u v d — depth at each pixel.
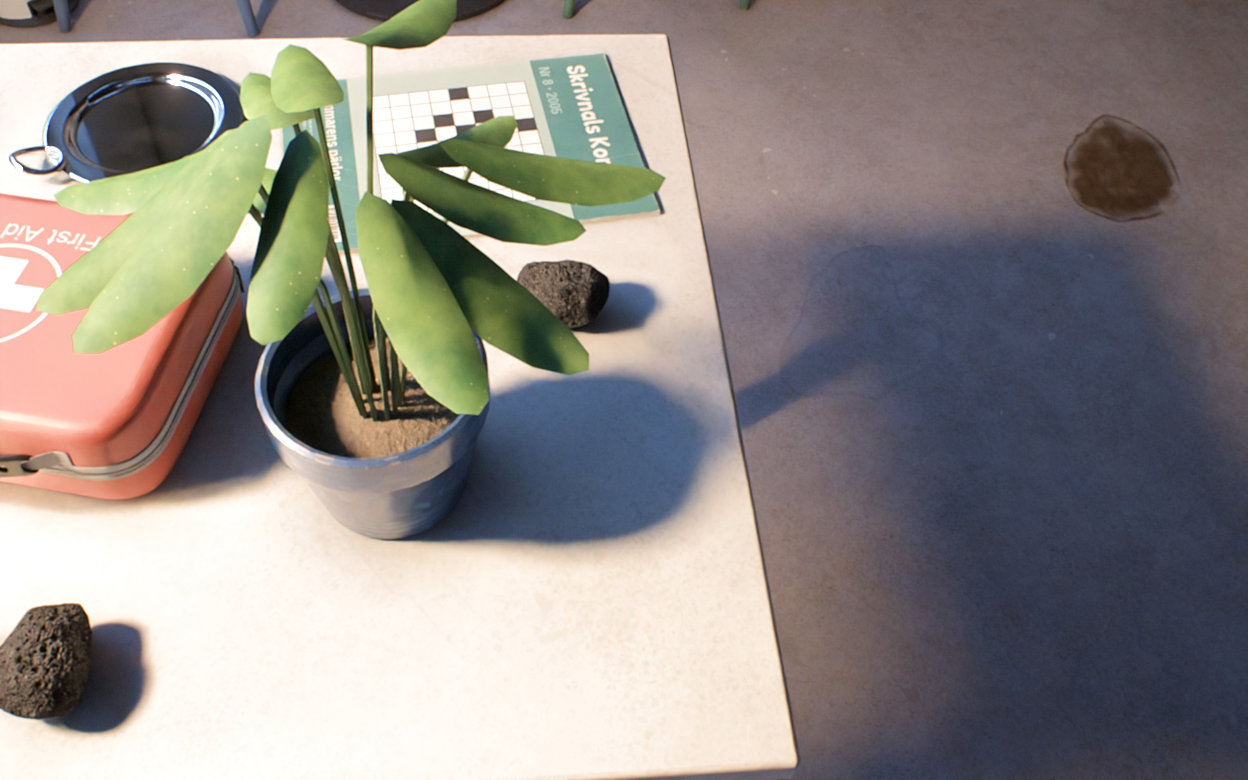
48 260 0.699
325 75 0.549
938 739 1.371
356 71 0.964
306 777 0.587
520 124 0.922
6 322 0.667
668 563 0.677
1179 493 1.616
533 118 0.928
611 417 0.744
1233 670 1.444
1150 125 2.156
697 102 2.135
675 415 0.747
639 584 0.667
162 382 0.658
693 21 2.302
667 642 0.644
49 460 0.638
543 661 0.634
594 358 0.775
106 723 0.600
